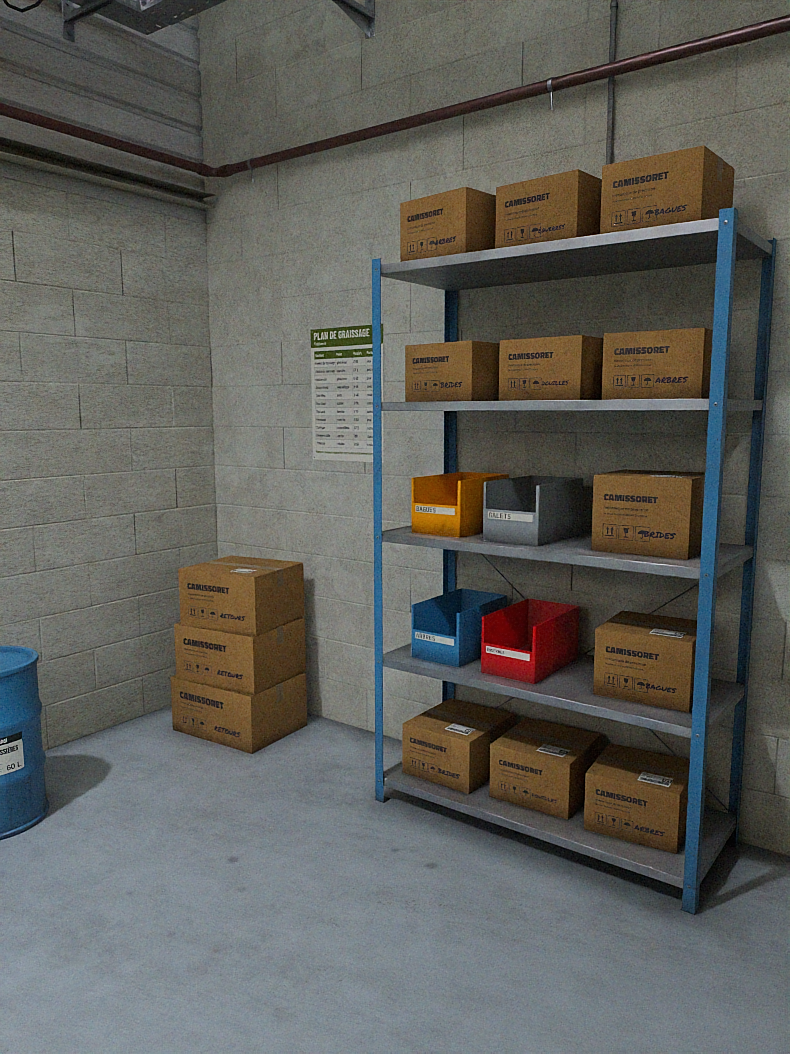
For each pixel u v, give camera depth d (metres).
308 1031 1.931
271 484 3.931
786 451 2.540
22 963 2.171
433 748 2.979
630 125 2.708
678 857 2.496
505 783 2.844
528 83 2.904
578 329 2.903
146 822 2.913
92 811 2.994
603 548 2.515
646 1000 2.029
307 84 3.505
